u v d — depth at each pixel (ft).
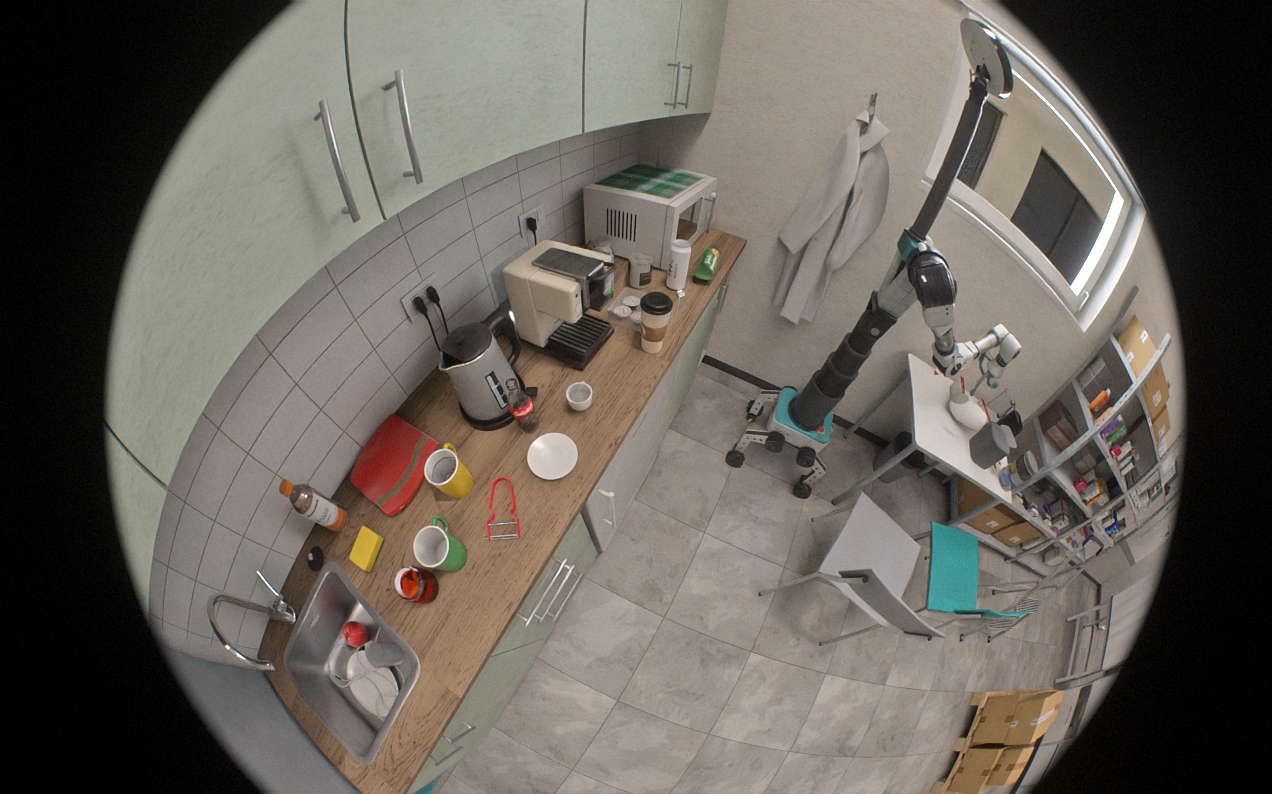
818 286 4.366
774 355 5.941
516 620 2.112
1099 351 1.509
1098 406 1.567
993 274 2.581
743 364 6.500
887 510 5.307
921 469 5.846
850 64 1.801
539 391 2.713
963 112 0.992
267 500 1.291
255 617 0.993
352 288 1.629
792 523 5.160
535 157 2.568
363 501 2.010
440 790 1.992
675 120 3.440
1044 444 2.781
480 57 0.754
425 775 1.157
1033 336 2.573
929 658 3.531
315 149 0.462
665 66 1.845
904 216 2.957
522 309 2.535
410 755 0.983
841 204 3.180
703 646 4.038
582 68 1.282
